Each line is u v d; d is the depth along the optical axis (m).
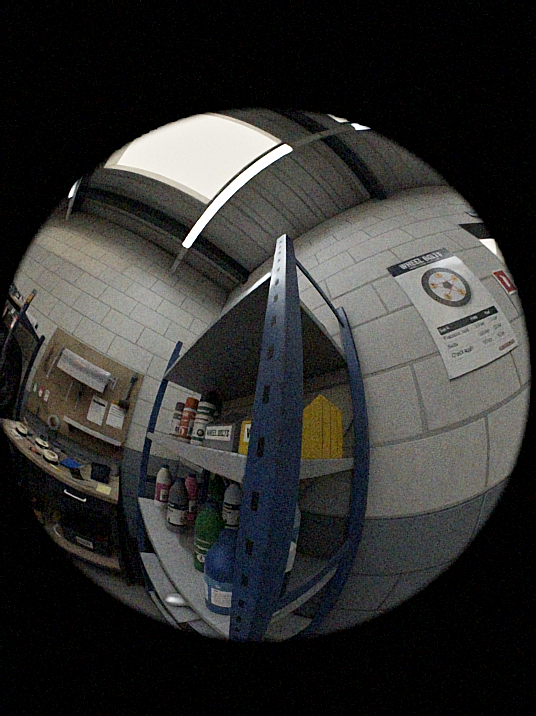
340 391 0.534
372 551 0.195
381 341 0.477
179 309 1.675
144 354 1.291
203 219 1.029
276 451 0.123
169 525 0.354
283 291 0.221
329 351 0.482
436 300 0.322
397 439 0.333
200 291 1.960
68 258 0.523
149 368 1.303
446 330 0.284
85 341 0.844
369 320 0.541
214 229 1.453
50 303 0.470
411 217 0.408
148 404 1.220
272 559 0.079
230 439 0.334
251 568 0.074
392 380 0.408
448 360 0.268
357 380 0.461
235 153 0.583
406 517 0.198
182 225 1.336
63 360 0.592
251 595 0.050
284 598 0.067
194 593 0.087
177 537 0.318
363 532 0.256
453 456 0.178
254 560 0.078
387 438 0.356
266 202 1.132
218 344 0.512
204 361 0.616
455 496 0.112
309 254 1.102
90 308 0.883
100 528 0.379
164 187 0.772
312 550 0.312
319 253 1.001
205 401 0.547
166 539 0.280
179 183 0.868
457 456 0.167
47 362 0.491
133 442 1.022
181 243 1.601
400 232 0.484
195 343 0.516
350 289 0.663
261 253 1.781
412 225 0.410
